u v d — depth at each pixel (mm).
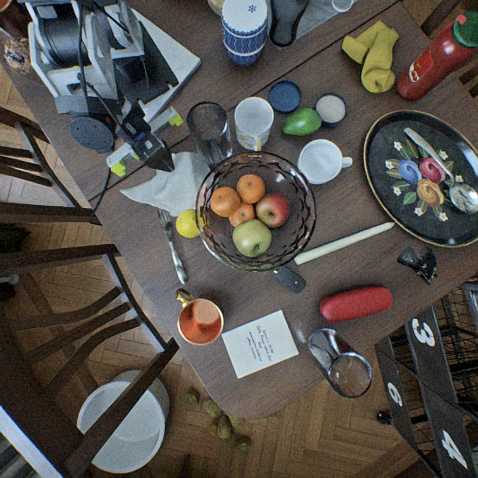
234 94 605
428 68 507
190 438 1273
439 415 824
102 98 330
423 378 863
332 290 576
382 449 1267
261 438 1272
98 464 1109
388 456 1265
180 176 527
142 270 580
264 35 535
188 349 569
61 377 469
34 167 729
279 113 602
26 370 428
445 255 580
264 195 530
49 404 424
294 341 569
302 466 1264
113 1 411
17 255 499
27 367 432
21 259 501
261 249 522
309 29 614
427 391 860
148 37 589
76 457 396
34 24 315
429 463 956
